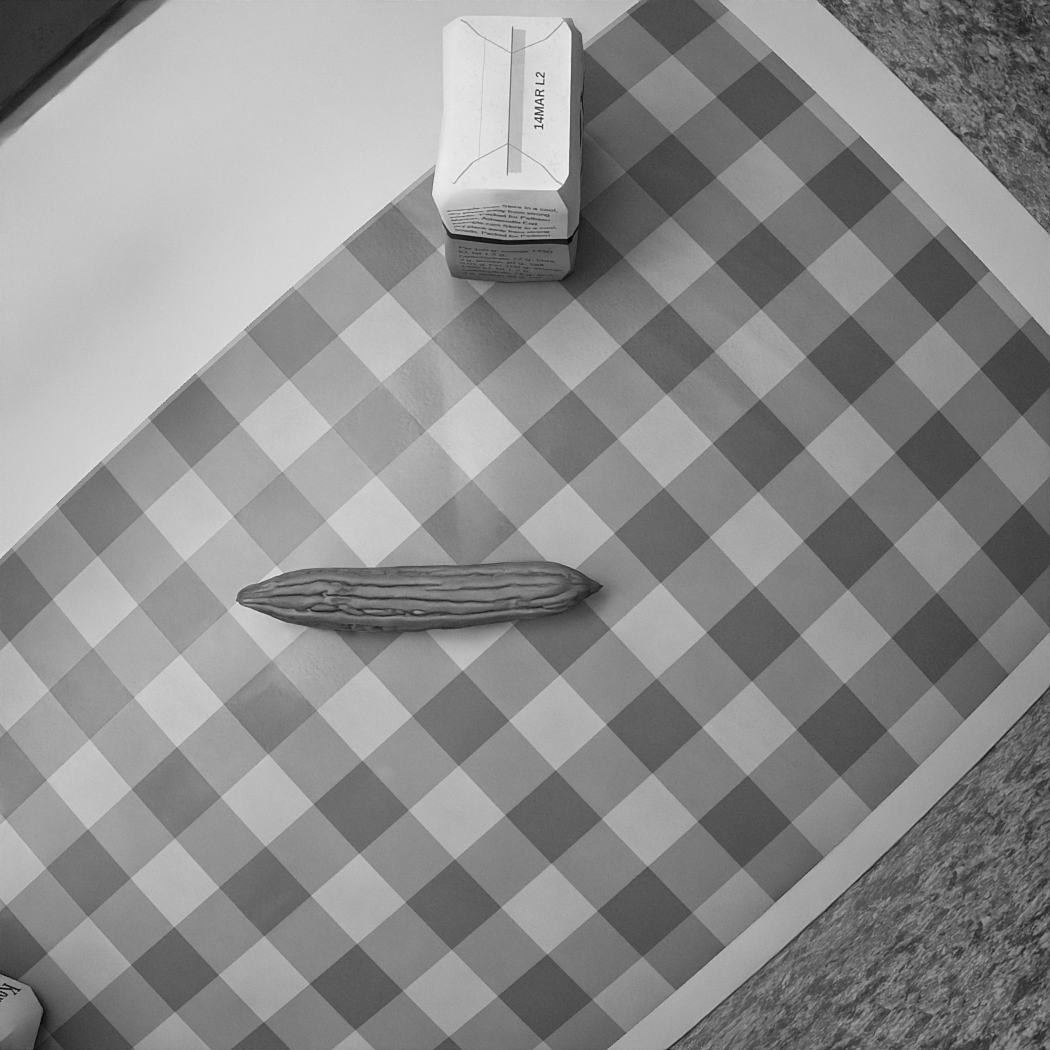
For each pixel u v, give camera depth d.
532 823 0.714
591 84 0.758
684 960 0.707
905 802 0.717
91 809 0.713
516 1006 0.703
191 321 0.742
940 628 0.727
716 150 0.754
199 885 0.709
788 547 0.731
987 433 0.738
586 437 0.736
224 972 0.704
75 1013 0.700
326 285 0.744
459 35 0.608
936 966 0.534
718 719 0.721
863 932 0.638
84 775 0.715
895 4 0.699
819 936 0.682
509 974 0.705
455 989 0.704
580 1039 0.702
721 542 0.731
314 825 0.713
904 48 0.729
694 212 0.750
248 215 0.749
